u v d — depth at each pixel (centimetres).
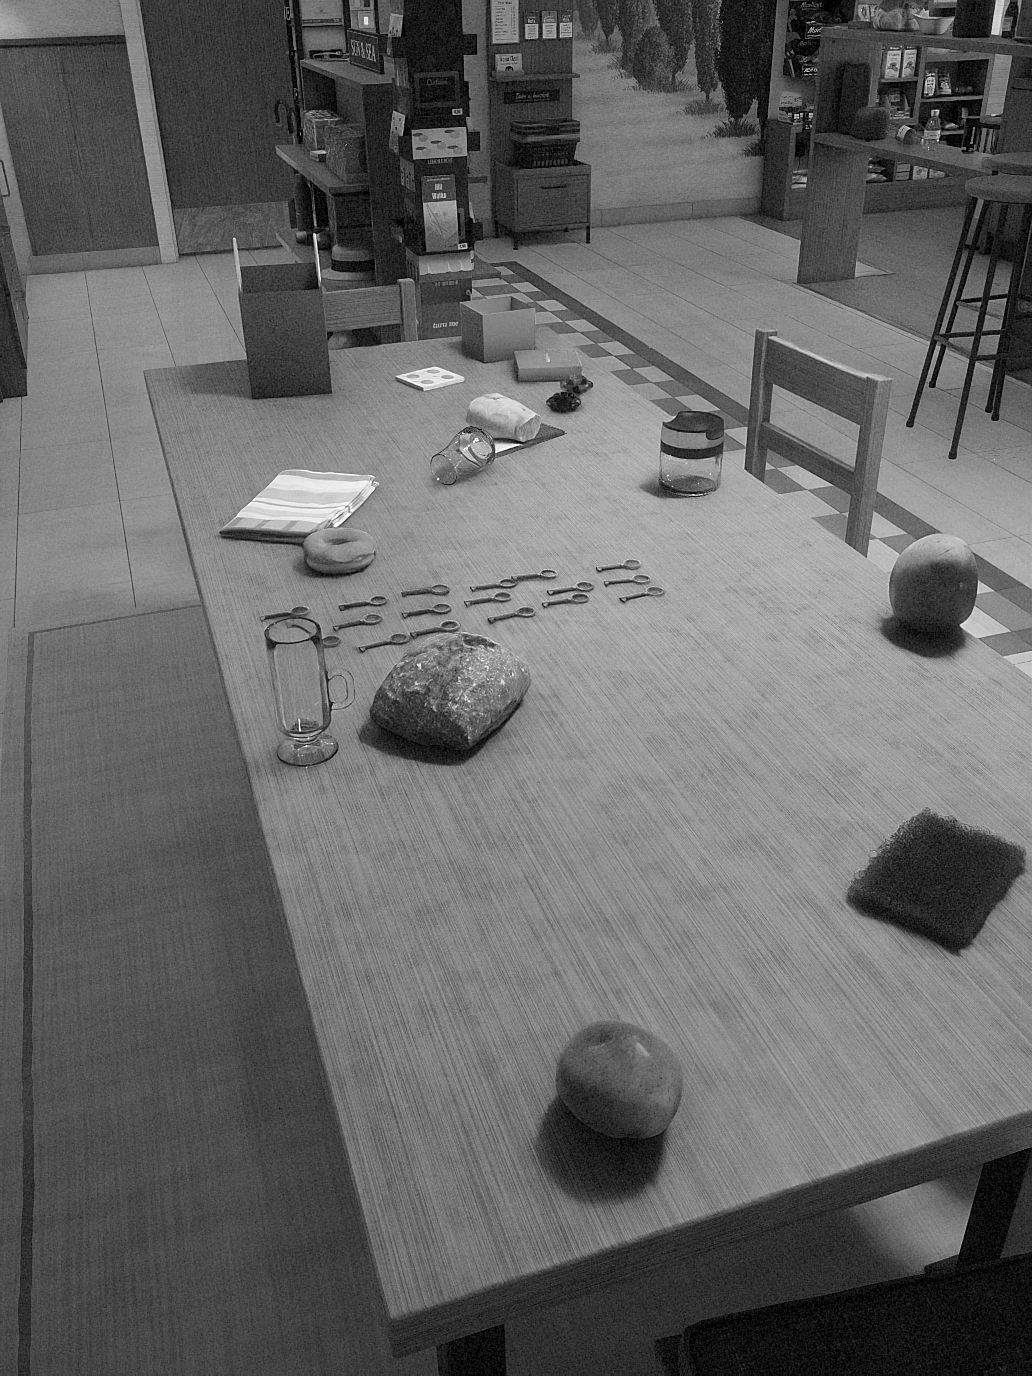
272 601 163.8
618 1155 87.9
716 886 112.8
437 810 123.4
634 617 158.2
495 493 195.0
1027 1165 138.9
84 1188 174.0
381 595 164.8
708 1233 84.4
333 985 102.8
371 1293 159.7
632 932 107.7
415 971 104.0
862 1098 91.8
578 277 651.2
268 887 229.3
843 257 629.4
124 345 551.6
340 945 106.9
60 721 280.5
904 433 436.4
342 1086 93.6
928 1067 94.3
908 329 551.8
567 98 714.4
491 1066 95.1
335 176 421.2
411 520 186.3
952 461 412.2
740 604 160.8
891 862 112.8
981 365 504.5
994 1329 104.6
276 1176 175.1
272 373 236.2
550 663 148.4
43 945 217.0
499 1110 91.5
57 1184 174.6
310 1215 169.6
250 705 141.3
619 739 133.9
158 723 278.9
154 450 434.1
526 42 692.3
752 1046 96.4
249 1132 181.7
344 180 410.8
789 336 546.4
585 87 723.1
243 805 251.7
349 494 190.5
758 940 106.6
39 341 559.8
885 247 701.3
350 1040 97.6
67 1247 166.1
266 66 678.0
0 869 235.6
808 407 462.9
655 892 112.2
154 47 656.5
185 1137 181.2
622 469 203.0
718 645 151.5
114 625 320.1
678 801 124.1
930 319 566.7
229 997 205.4
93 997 205.9
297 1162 177.1
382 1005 100.8
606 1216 83.7
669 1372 105.9
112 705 286.1
